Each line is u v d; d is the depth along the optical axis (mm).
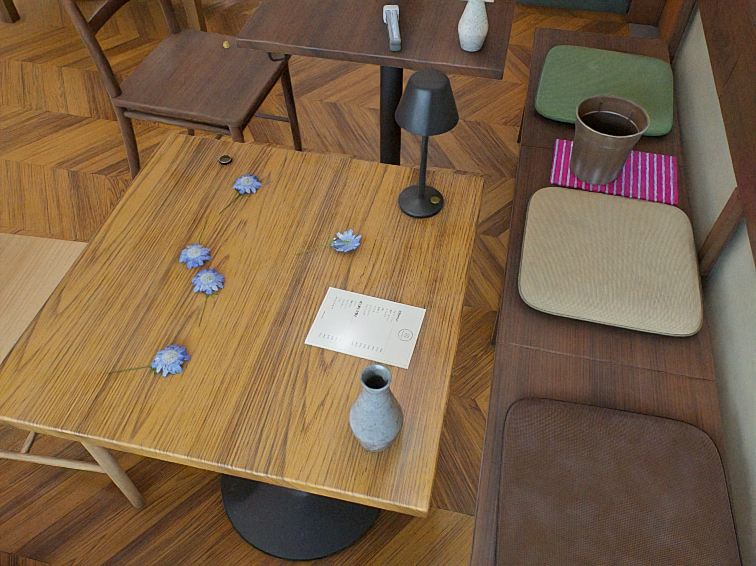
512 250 1389
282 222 1033
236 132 1728
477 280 1896
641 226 1384
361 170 1118
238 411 809
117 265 971
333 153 2288
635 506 981
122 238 1008
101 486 1483
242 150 1154
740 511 1088
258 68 1846
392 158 1918
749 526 1049
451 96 893
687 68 1849
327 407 812
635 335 1241
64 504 1456
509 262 1366
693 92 1751
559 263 1312
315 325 895
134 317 906
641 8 2842
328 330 889
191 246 986
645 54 1917
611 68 1791
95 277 955
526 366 1194
